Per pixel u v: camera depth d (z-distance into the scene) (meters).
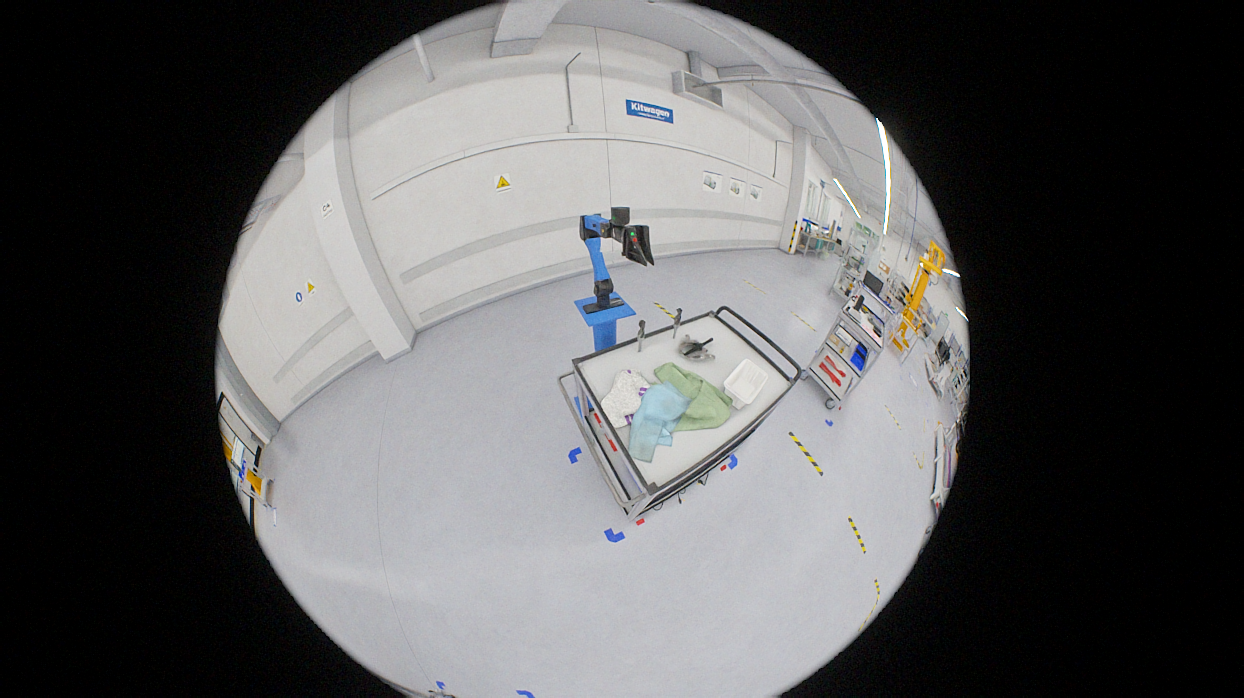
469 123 1.319
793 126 1.886
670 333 0.961
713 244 4.097
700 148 2.462
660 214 3.228
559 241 2.988
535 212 2.554
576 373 0.858
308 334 1.610
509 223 2.513
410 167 1.362
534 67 0.945
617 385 0.742
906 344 1.352
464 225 2.254
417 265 2.259
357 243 1.357
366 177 1.069
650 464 0.587
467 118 1.252
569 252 3.170
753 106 1.650
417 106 0.762
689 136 2.259
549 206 2.569
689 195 3.130
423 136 1.152
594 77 1.263
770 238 4.683
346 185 0.859
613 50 0.855
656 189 2.891
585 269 3.478
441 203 1.910
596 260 0.934
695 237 3.835
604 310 1.067
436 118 1.050
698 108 1.821
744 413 0.657
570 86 1.327
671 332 0.965
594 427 1.078
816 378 1.524
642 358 0.868
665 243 3.699
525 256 2.933
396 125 0.808
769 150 2.581
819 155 2.627
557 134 1.829
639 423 0.644
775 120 1.862
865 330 0.896
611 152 2.261
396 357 2.478
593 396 0.741
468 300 2.949
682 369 0.762
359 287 1.651
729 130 2.192
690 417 0.654
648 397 0.683
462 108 1.109
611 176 2.539
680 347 0.864
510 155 1.868
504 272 2.954
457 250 2.413
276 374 1.241
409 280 2.305
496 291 3.070
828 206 4.811
